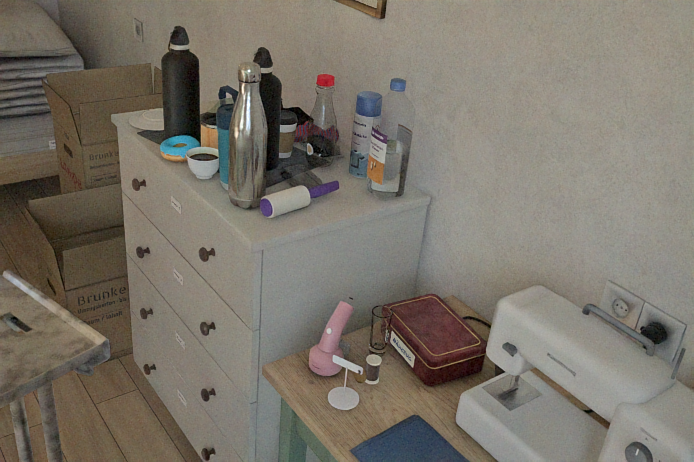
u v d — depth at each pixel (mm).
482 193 1595
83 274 2308
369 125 1696
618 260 1348
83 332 1232
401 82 1563
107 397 2378
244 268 1534
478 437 1287
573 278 1443
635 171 1277
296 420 1466
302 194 1574
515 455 1218
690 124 1178
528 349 1186
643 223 1288
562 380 1141
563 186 1412
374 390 1409
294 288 1590
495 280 1624
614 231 1340
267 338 1610
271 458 1810
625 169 1293
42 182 3651
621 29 1239
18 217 3331
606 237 1358
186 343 1938
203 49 2557
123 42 3181
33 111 3237
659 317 1294
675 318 1275
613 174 1315
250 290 1534
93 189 2574
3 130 3172
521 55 1423
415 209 1711
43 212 2501
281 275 1549
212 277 1688
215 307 1715
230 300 1633
